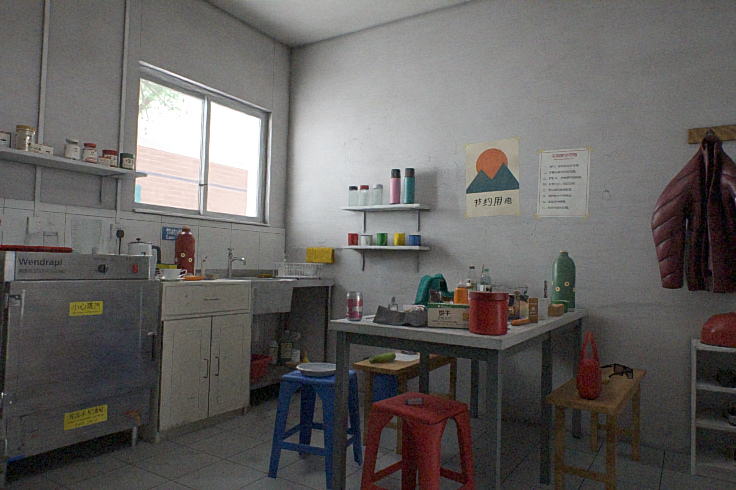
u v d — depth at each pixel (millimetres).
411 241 3540
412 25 3750
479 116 3439
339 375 2016
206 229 3618
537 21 3259
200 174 3698
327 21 3865
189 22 3497
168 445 2637
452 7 3584
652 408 2818
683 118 2804
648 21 2919
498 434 1681
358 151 3956
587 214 3044
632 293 2897
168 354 2686
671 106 2837
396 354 2941
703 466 2435
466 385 3399
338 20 3844
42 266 2206
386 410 1865
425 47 3684
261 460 2474
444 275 3521
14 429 2117
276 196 4240
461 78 3522
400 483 2260
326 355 3947
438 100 3608
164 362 2666
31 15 2660
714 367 2663
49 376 2190
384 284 3775
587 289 3025
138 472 2296
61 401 2232
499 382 1688
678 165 2806
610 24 3026
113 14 3037
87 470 2301
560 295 2790
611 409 1937
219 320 2976
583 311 2900
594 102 3053
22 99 2626
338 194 4039
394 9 3654
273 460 2289
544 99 3212
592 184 3038
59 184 2782
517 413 3211
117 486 2150
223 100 3827
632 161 2929
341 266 3991
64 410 2286
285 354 4027
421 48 3701
